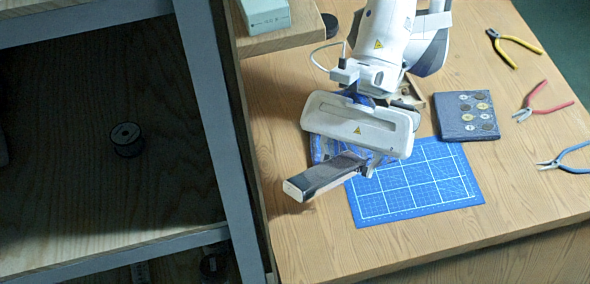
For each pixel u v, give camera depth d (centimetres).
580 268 151.3
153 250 107.2
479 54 158.3
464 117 144.9
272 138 145.9
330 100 126.2
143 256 107.6
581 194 133.8
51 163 115.2
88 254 104.2
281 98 152.8
